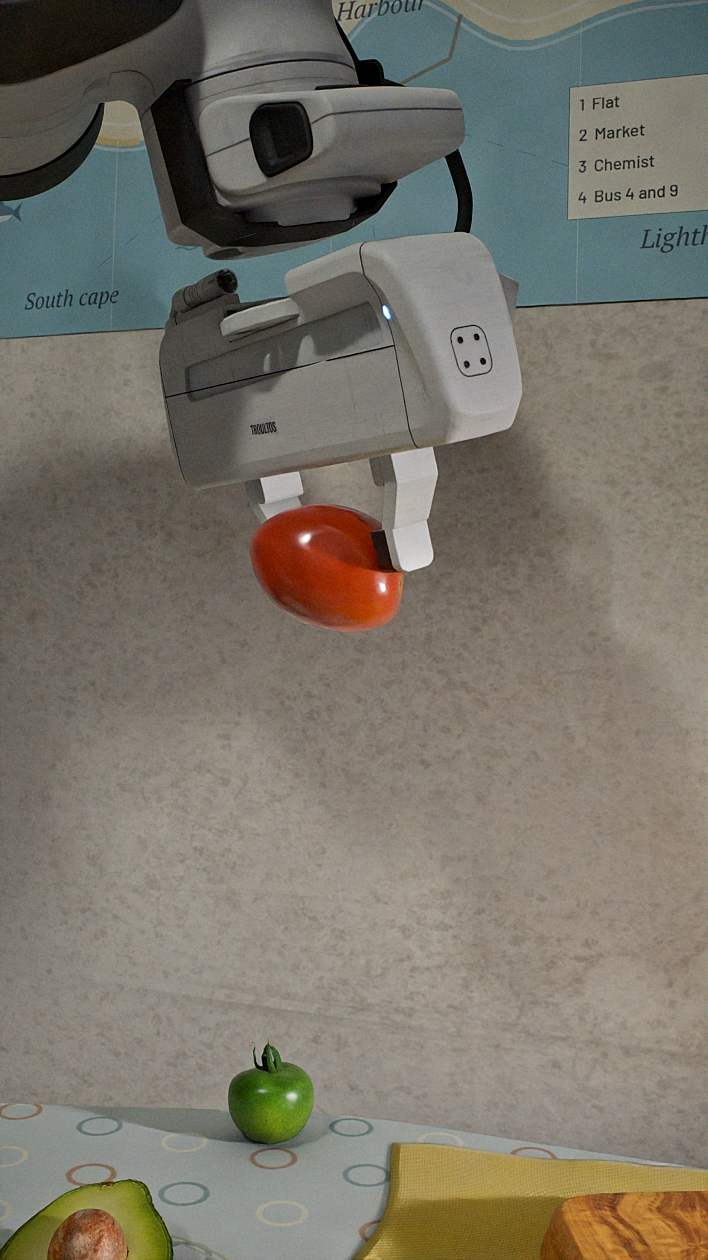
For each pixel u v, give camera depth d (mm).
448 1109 691
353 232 713
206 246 466
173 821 746
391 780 704
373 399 432
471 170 691
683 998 652
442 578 696
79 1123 633
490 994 685
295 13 433
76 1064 766
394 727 704
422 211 700
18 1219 526
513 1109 680
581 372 672
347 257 408
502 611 685
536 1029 676
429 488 460
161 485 751
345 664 713
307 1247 513
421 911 697
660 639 658
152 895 750
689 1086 650
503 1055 682
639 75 662
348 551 472
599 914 666
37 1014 775
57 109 440
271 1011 725
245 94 426
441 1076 693
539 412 679
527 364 682
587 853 669
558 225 676
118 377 761
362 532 477
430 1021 695
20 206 784
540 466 679
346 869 712
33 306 780
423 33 701
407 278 396
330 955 714
